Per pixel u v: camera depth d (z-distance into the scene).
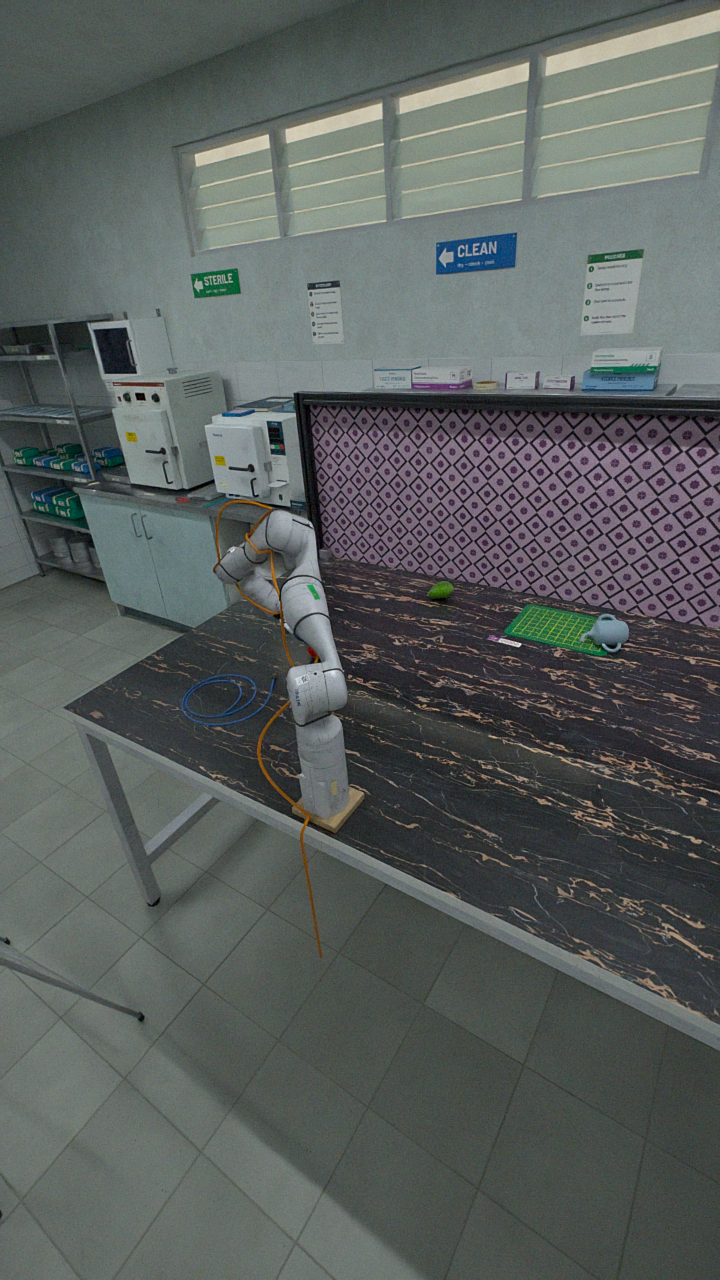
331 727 1.135
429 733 1.441
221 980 1.831
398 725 1.476
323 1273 1.266
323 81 2.392
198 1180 1.417
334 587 2.197
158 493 3.320
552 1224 1.305
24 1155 1.485
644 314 2.154
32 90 2.793
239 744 1.459
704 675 1.558
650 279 2.099
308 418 2.192
